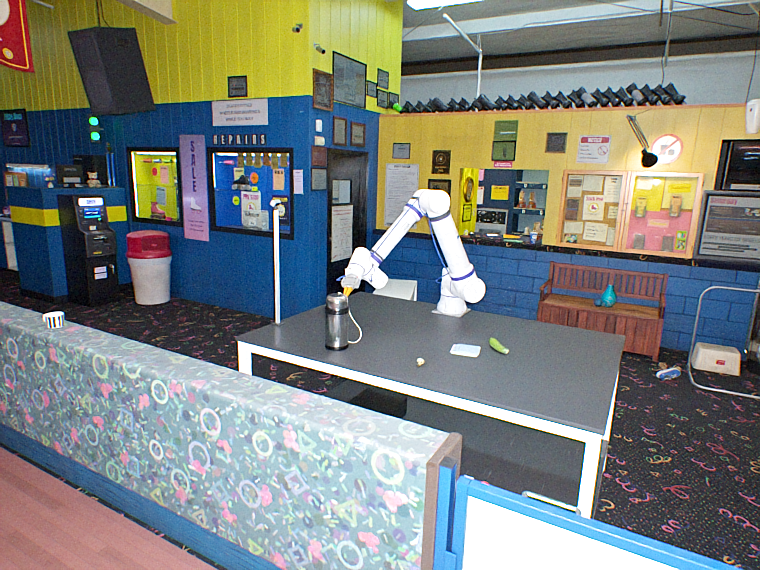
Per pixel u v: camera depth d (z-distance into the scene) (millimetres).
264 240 5894
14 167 8327
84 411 2539
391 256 6929
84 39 4771
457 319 3129
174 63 6095
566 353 2582
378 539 1723
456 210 6279
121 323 5669
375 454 1662
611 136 5281
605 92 5530
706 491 2923
